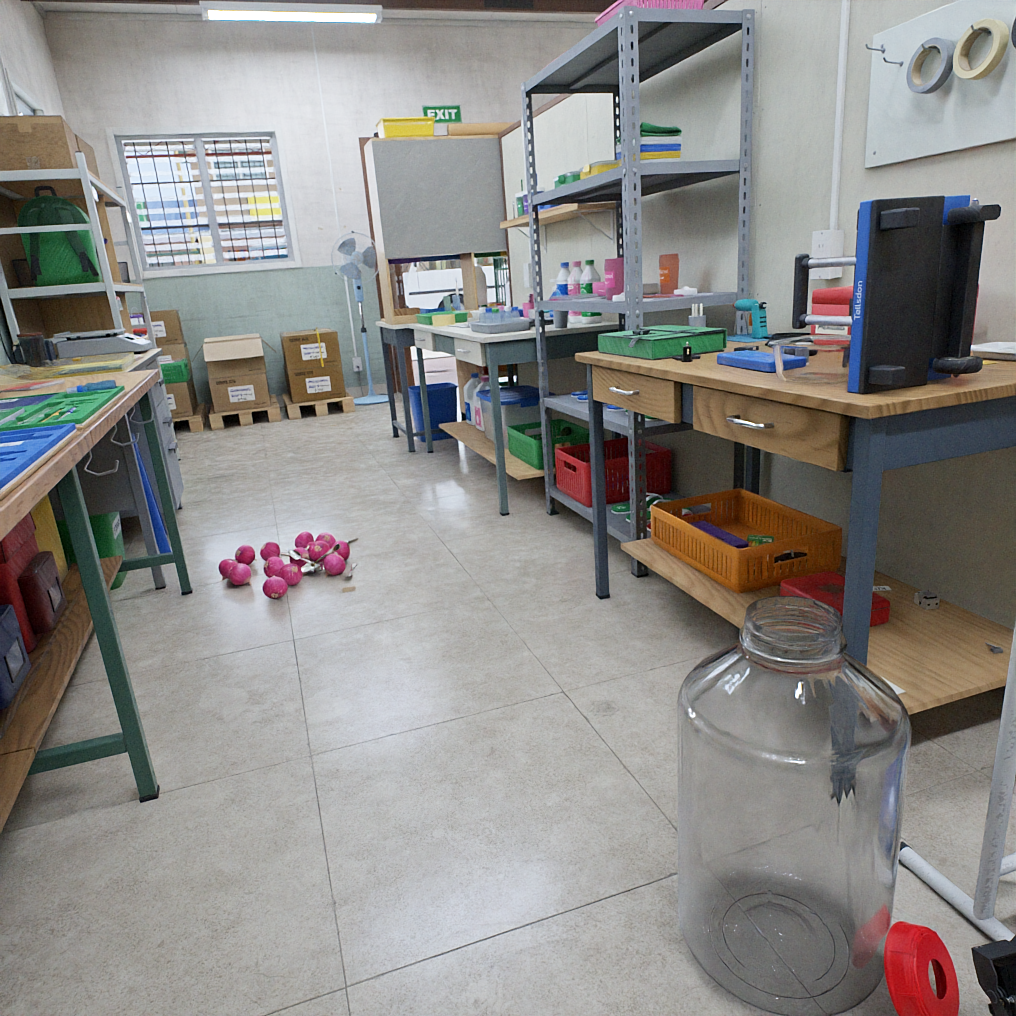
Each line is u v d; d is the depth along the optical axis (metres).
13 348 2.992
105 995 1.102
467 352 3.174
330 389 5.958
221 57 5.764
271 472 4.223
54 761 1.443
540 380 2.945
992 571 1.658
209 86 5.790
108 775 1.617
